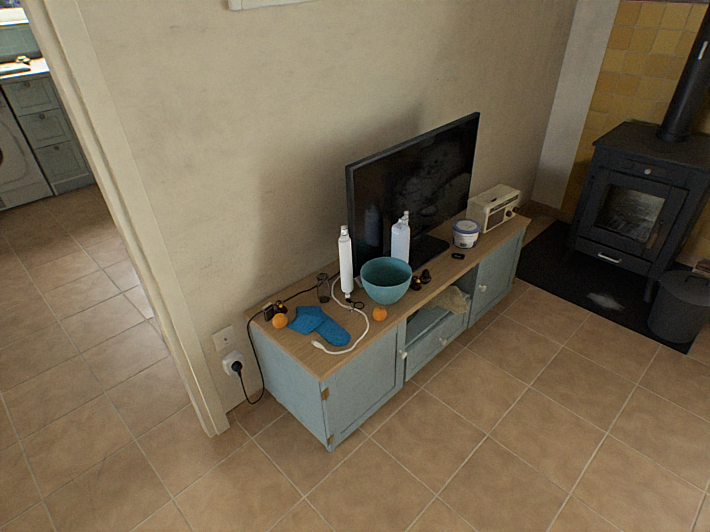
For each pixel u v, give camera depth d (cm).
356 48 143.2
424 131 188.1
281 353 148.4
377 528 144.4
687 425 171.8
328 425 148.0
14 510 152.3
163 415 182.1
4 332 225.1
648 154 198.7
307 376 140.5
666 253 213.1
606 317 221.8
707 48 185.2
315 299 159.5
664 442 166.2
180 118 112.3
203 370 153.1
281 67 126.7
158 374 200.0
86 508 152.2
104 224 312.8
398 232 151.7
